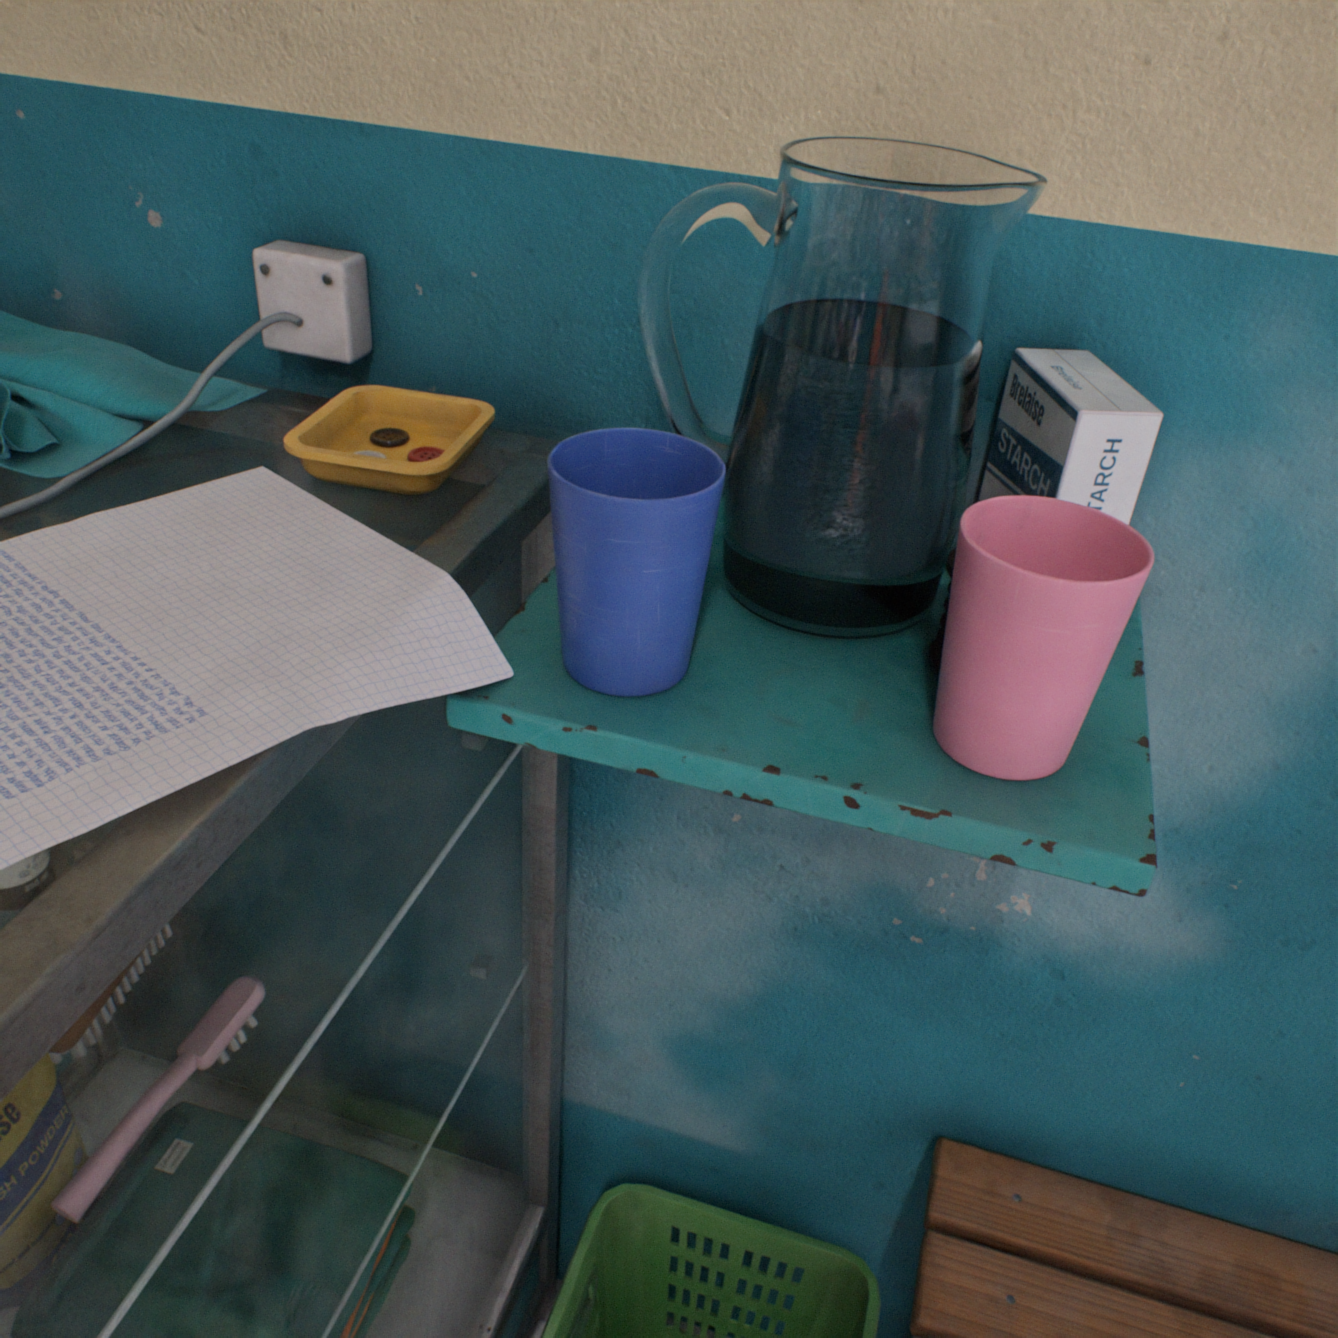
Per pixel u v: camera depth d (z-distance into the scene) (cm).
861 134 57.8
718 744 49.5
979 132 56.3
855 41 55.8
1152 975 79.6
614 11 58.1
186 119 67.5
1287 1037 79.1
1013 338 60.7
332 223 68.3
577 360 68.3
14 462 59.8
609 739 49.7
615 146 61.4
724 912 88.1
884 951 85.5
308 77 64.2
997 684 46.2
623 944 93.2
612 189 62.6
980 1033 87.0
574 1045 101.6
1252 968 77.0
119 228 72.5
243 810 42.2
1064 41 53.4
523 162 63.3
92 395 63.8
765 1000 91.8
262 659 46.9
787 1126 99.0
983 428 63.6
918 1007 87.5
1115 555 47.6
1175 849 73.9
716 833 84.3
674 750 49.1
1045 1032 85.1
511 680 52.3
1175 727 69.5
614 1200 100.9
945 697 49.1
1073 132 55.1
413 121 63.8
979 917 81.3
